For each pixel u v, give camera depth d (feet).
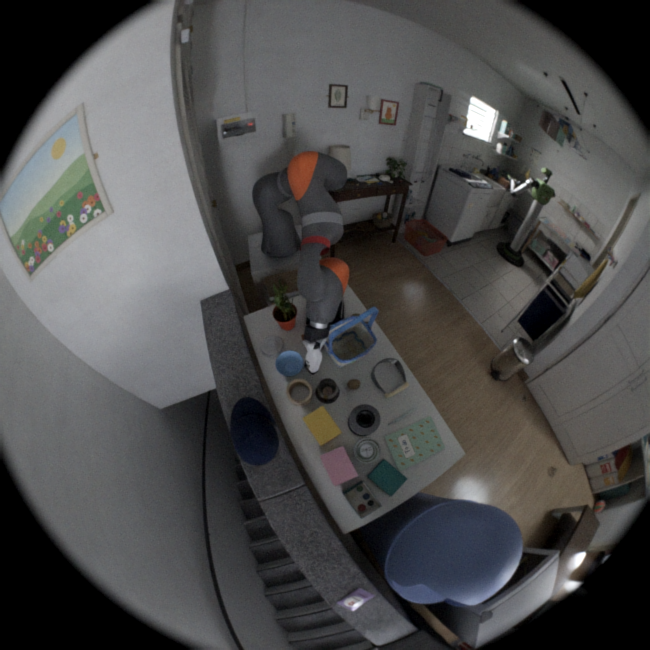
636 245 1.213
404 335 6.123
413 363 5.623
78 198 1.065
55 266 1.244
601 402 2.509
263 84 3.255
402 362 2.999
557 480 3.106
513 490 3.349
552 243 8.549
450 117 5.650
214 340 2.840
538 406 4.695
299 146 5.107
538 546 1.849
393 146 6.228
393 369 2.935
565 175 5.871
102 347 2.567
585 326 3.036
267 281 7.116
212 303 3.214
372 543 2.106
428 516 1.661
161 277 2.571
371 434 2.422
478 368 5.536
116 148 1.067
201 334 3.807
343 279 2.232
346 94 4.206
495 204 8.447
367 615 0.788
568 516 1.850
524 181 8.534
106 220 1.536
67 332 1.867
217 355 2.712
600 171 3.592
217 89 2.849
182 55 0.929
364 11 1.812
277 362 2.827
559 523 1.853
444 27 1.914
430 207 8.713
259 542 4.609
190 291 3.032
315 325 2.401
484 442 4.288
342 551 1.430
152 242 2.153
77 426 1.602
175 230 2.247
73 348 2.095
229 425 2.203
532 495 3.090
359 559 1.857
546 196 5.943
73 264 1.478
